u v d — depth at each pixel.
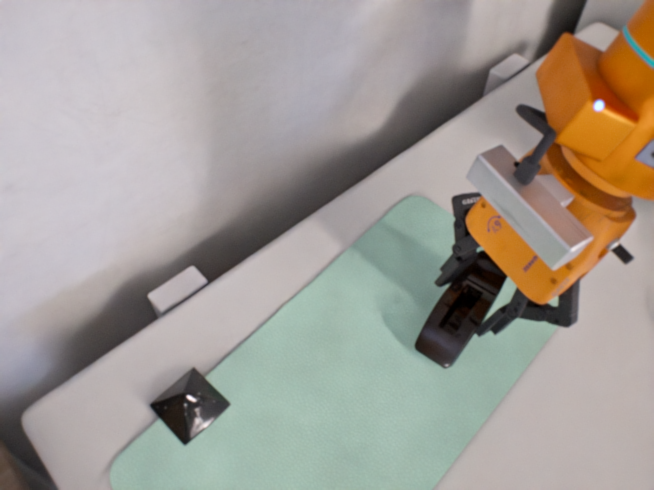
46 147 0.469
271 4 0.537
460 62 0.850
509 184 0.384
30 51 0.412
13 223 0.493
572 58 0.381
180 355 0.534
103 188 0.537
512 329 0.546
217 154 0.614
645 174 0.369
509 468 0.475
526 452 0.483
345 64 0.668
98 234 0.569
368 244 0.604
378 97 0.758
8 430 0.664
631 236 0.616
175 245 0.661
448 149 0.691
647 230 0.620
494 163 0.392
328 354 0.531
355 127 0.766
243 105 0.595
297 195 0.772
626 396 0.512
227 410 0.500
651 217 0.631
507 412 0.503
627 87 0.353
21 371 0.616
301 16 0.572
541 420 0.499
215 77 0.546
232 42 0.533
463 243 0.515
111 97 0.482
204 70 0.531
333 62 0.651
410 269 0.586
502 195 0.391
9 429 0.664
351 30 0.637
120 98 0.488
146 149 0.543
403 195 0.648
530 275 0.463
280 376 0.518
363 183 0.660
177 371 0.524
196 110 0.555
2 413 0.638
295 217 0.804
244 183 0.677
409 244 0.604
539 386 0.517
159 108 0.523
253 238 0.764
